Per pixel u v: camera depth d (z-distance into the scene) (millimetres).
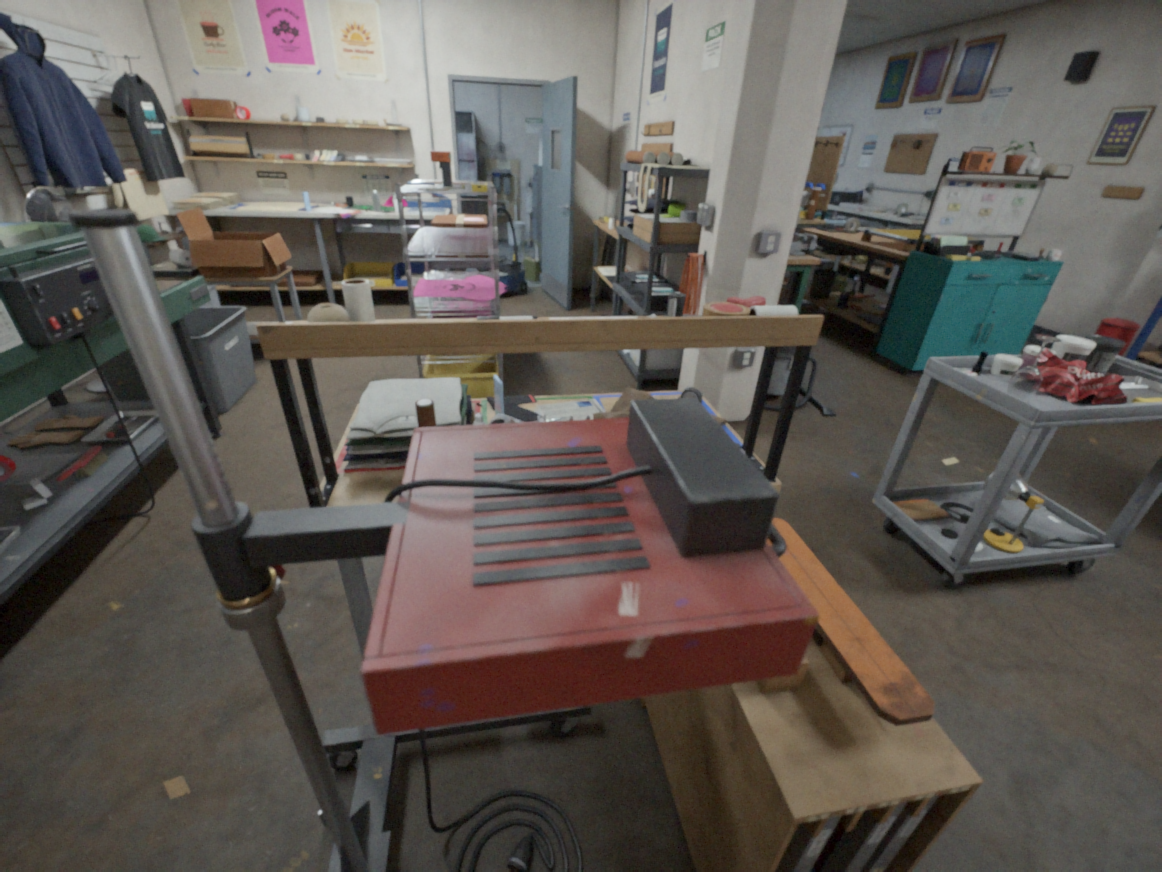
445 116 5099
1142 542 2339
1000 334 3953
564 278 5263
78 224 429
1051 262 3714
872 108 7435
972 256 3664
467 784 1350
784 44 2285
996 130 5680
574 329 1039
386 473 1313
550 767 1395
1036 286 3794
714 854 1053
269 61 4663
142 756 1381
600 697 535
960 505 2263
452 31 4785
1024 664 1741
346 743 1301
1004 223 3911
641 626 510
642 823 1287
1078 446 3130
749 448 1448
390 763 1259
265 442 2821
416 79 4914
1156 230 4378
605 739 1467
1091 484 2756
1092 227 4835
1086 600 2011
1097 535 2085
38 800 1282
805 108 2422
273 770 1363
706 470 610
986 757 1462
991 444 3111
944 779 803
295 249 5446
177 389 518
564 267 5216
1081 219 4920
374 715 486
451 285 2982
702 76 3204
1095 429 3345
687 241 3217
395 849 1221
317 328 951
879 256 4307
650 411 743
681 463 622
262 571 650
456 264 3363
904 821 890
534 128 8422
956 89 6087
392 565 570
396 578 554
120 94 3614
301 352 967
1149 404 1647
